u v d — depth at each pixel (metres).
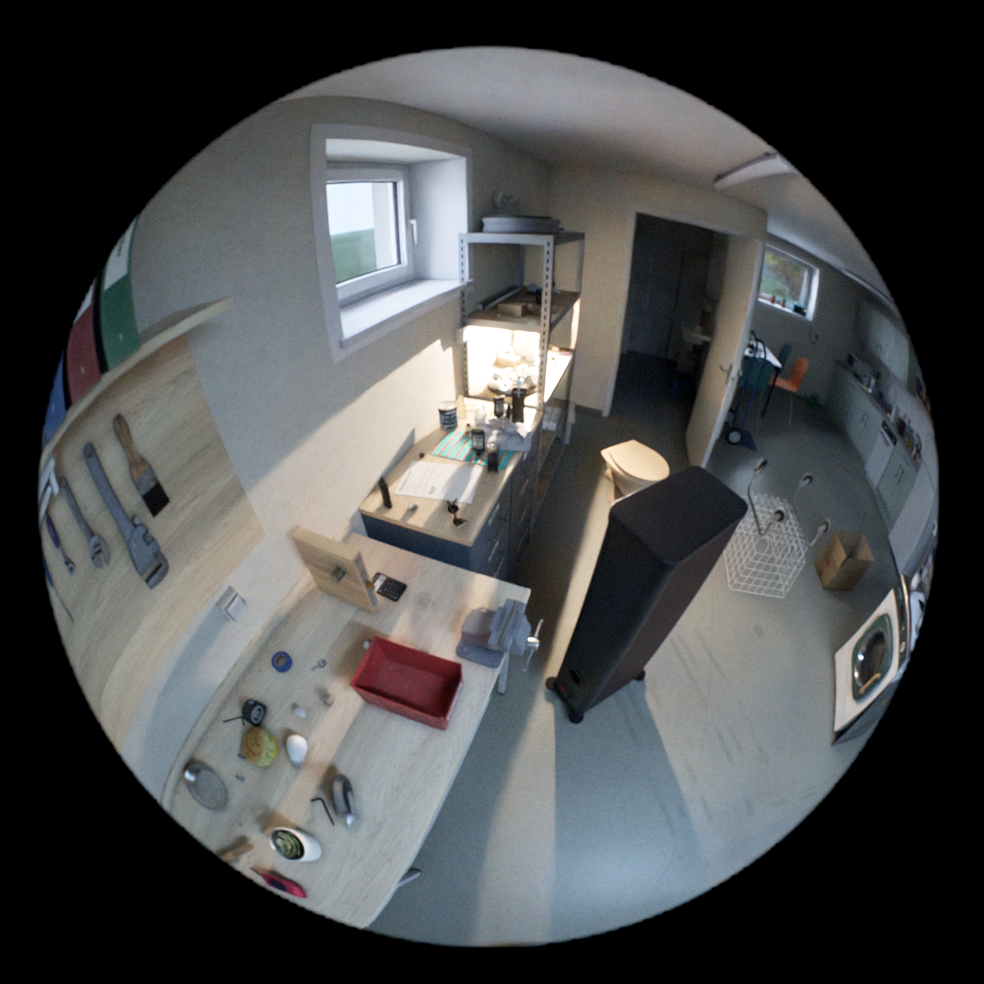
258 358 0.782
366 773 0.735
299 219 0.718
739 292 2.054
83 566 0.386
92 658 0.370
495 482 1.461
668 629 1.333
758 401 4.284
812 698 1.462
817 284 3.295
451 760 0.776
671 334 4.629
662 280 4.450
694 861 0.919
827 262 2.873
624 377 4.523
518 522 1.987
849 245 0.977
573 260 2.885
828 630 1.787
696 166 1.314
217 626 0.810
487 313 1.820
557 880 0.998
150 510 0.539
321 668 0.945
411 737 0.817
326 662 0.961
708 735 1.473
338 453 1.189
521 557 2.411
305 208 0.716
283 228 0.687
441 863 1.083
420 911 0.836
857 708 1.056
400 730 0.829
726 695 1.624
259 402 0.827
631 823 1.191
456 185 1.390
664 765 1.395
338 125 0.619
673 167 1.548
